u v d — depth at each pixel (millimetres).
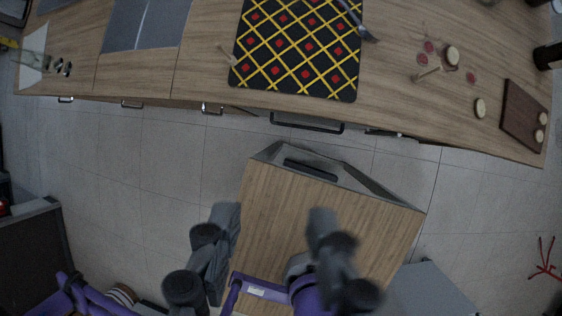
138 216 1575
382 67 434
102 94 489
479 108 409
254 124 1420
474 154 1320
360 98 447
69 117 1539
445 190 1373
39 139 1620
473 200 1360
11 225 1033
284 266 486
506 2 361
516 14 362
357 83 440
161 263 1615
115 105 1480
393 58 429
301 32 436
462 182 1354
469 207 1369
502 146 424
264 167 461
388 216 455
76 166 1590
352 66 437
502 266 1399
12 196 1798
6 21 412
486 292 1446
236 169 1462
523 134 395
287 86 452
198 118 1441
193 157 1474
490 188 1334
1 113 1675
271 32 440
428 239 1425
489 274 1420
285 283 442
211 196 1497
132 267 1662
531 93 391
